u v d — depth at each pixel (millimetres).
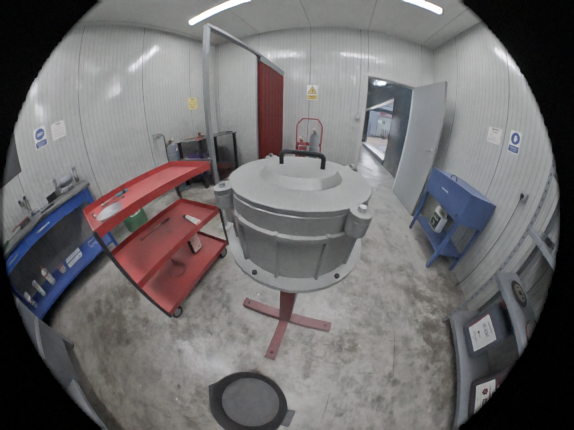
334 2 747
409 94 2212
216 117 3025
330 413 361
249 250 343
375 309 897
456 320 528
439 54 797
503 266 267
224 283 1112
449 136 1226
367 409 331
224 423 275
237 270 1226
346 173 383
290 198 260
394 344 645
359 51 1521
